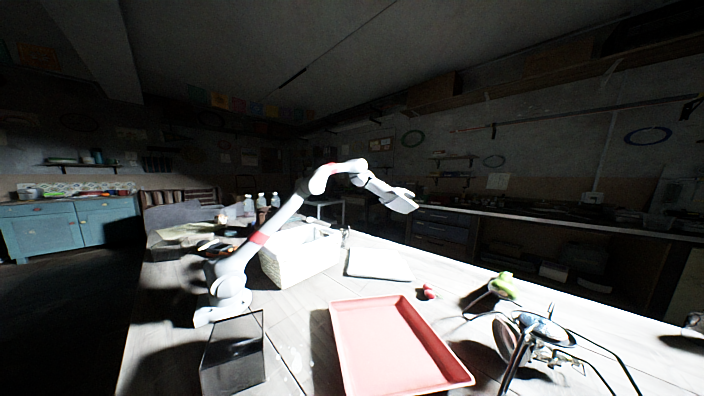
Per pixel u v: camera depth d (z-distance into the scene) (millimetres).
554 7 1129
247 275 519
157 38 1402
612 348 305
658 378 261
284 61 1683
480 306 401
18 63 1730
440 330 339
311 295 435
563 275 1145
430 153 2094
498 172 1690
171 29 1314
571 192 1400
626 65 1133
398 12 1168
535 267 1281
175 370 269
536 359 271
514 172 1614
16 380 735
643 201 1193
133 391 243
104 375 755
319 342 314
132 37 1393
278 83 2095
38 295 1245
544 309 393
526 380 257
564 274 1141
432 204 1577
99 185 2180
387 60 1662
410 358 281
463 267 569
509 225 1678
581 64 1132
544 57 1246
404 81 2038
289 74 1904
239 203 1967
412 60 1661
